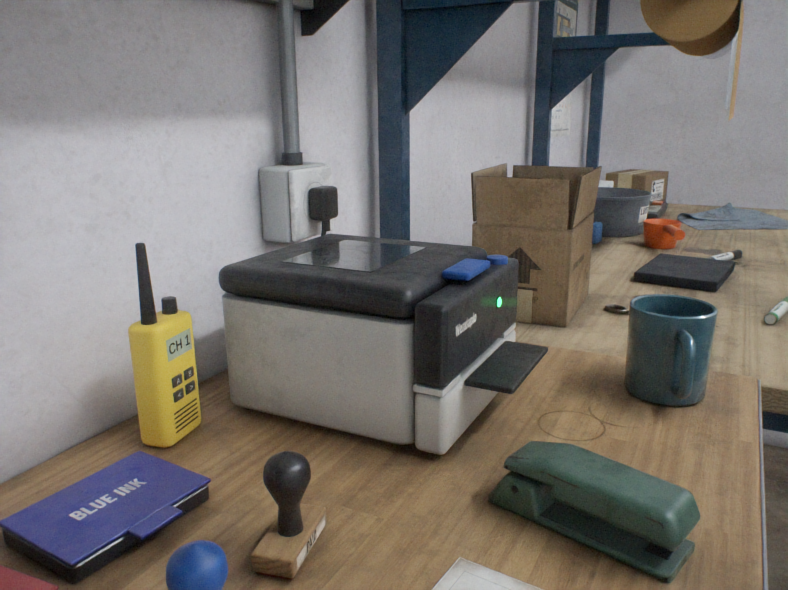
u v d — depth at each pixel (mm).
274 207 798
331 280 580
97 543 440
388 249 692
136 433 626
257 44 770
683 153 2349
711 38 906
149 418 589
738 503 509
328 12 818
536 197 997
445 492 527
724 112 2261
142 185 646
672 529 417
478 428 631
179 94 674
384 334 561
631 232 1740
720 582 426
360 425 597
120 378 649
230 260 772
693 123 2311
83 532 451
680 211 2146
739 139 2261
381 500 517
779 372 859
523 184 998
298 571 439
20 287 546
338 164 955
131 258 644
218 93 723
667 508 425
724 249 1584
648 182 2193
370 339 569
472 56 1358
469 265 619
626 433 619
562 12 1928
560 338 990
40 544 439
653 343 660
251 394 649
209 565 341
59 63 554
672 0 867
